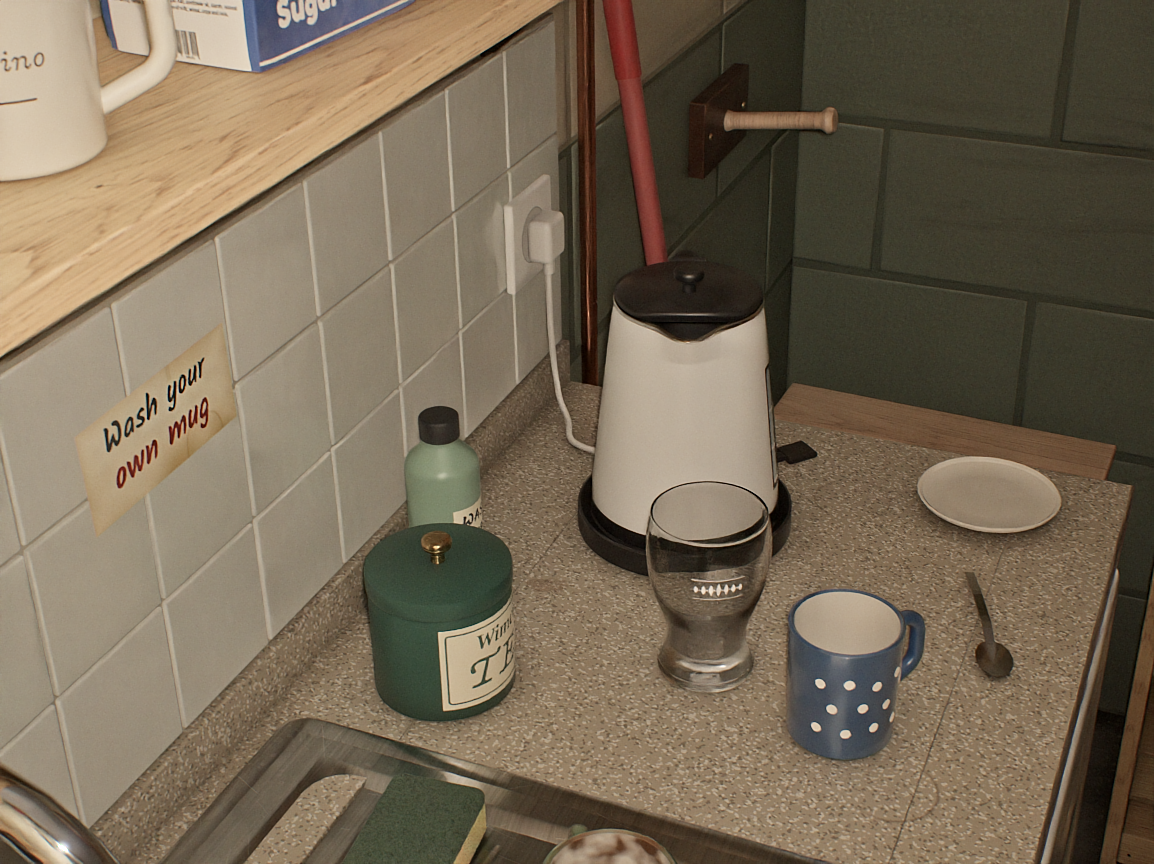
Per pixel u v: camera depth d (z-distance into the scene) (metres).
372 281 1.243
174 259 1.013
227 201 0.710
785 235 2.380
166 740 1.097
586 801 1.113
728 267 1.342
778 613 1.301
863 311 2.433
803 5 2.246
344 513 1.269
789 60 2.232
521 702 1.211
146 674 1.062
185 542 1.074
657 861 0.957
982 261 2.325
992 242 2.306
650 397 1.293
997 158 2.249
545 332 1.577
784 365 2.521
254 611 1.172
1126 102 2.147
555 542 1.394
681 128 1.874
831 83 2.292
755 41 2.073
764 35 2.104
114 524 1.000
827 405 2.174
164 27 0.712
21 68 0.672
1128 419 2.347
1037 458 2.048
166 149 0.727
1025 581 1.334
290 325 1.147
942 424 2.126
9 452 0.902
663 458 1.307
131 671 1.046
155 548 1.046
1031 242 2.284
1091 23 2.120
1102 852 2.212
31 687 0.955
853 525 1.410
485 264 1.423
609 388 1.329
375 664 1.207
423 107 1.269
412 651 1.163
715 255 2.083
